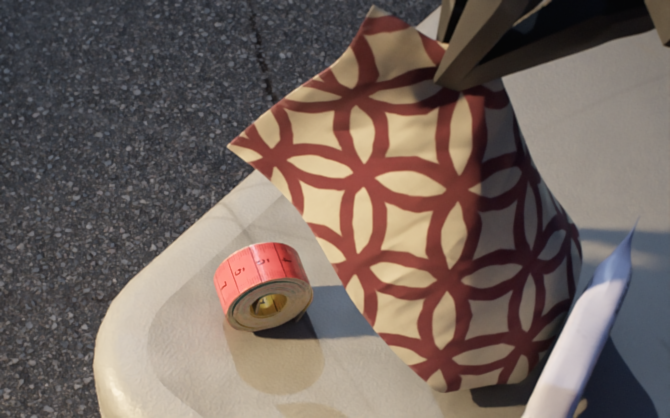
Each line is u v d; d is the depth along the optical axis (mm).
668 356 496
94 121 1545
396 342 453
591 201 541
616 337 500
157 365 479
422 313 443
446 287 436
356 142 416
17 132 1527
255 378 478
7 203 1462
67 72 1591
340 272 449
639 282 517
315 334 492
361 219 433
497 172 412
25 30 1630
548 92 577
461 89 391
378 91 392
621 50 597
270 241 517
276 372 480
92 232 1445
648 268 521
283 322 491
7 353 1344
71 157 1509
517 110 570
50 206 1464
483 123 399
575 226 481
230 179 1505
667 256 526
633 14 339
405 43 378
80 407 1311
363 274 443
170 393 472
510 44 366
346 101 401
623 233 531
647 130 567
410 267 433
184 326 490
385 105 398
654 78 587
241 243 515
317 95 402
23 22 1638
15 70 1587
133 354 481
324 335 492
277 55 1633
